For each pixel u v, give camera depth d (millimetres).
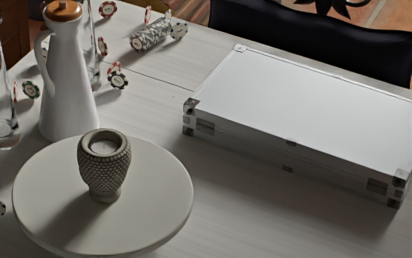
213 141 1602
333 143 1523
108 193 1386
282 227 1460
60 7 1470
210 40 1854
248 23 1891
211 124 1581
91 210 1381
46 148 1485
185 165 1563
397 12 3442
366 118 1578
